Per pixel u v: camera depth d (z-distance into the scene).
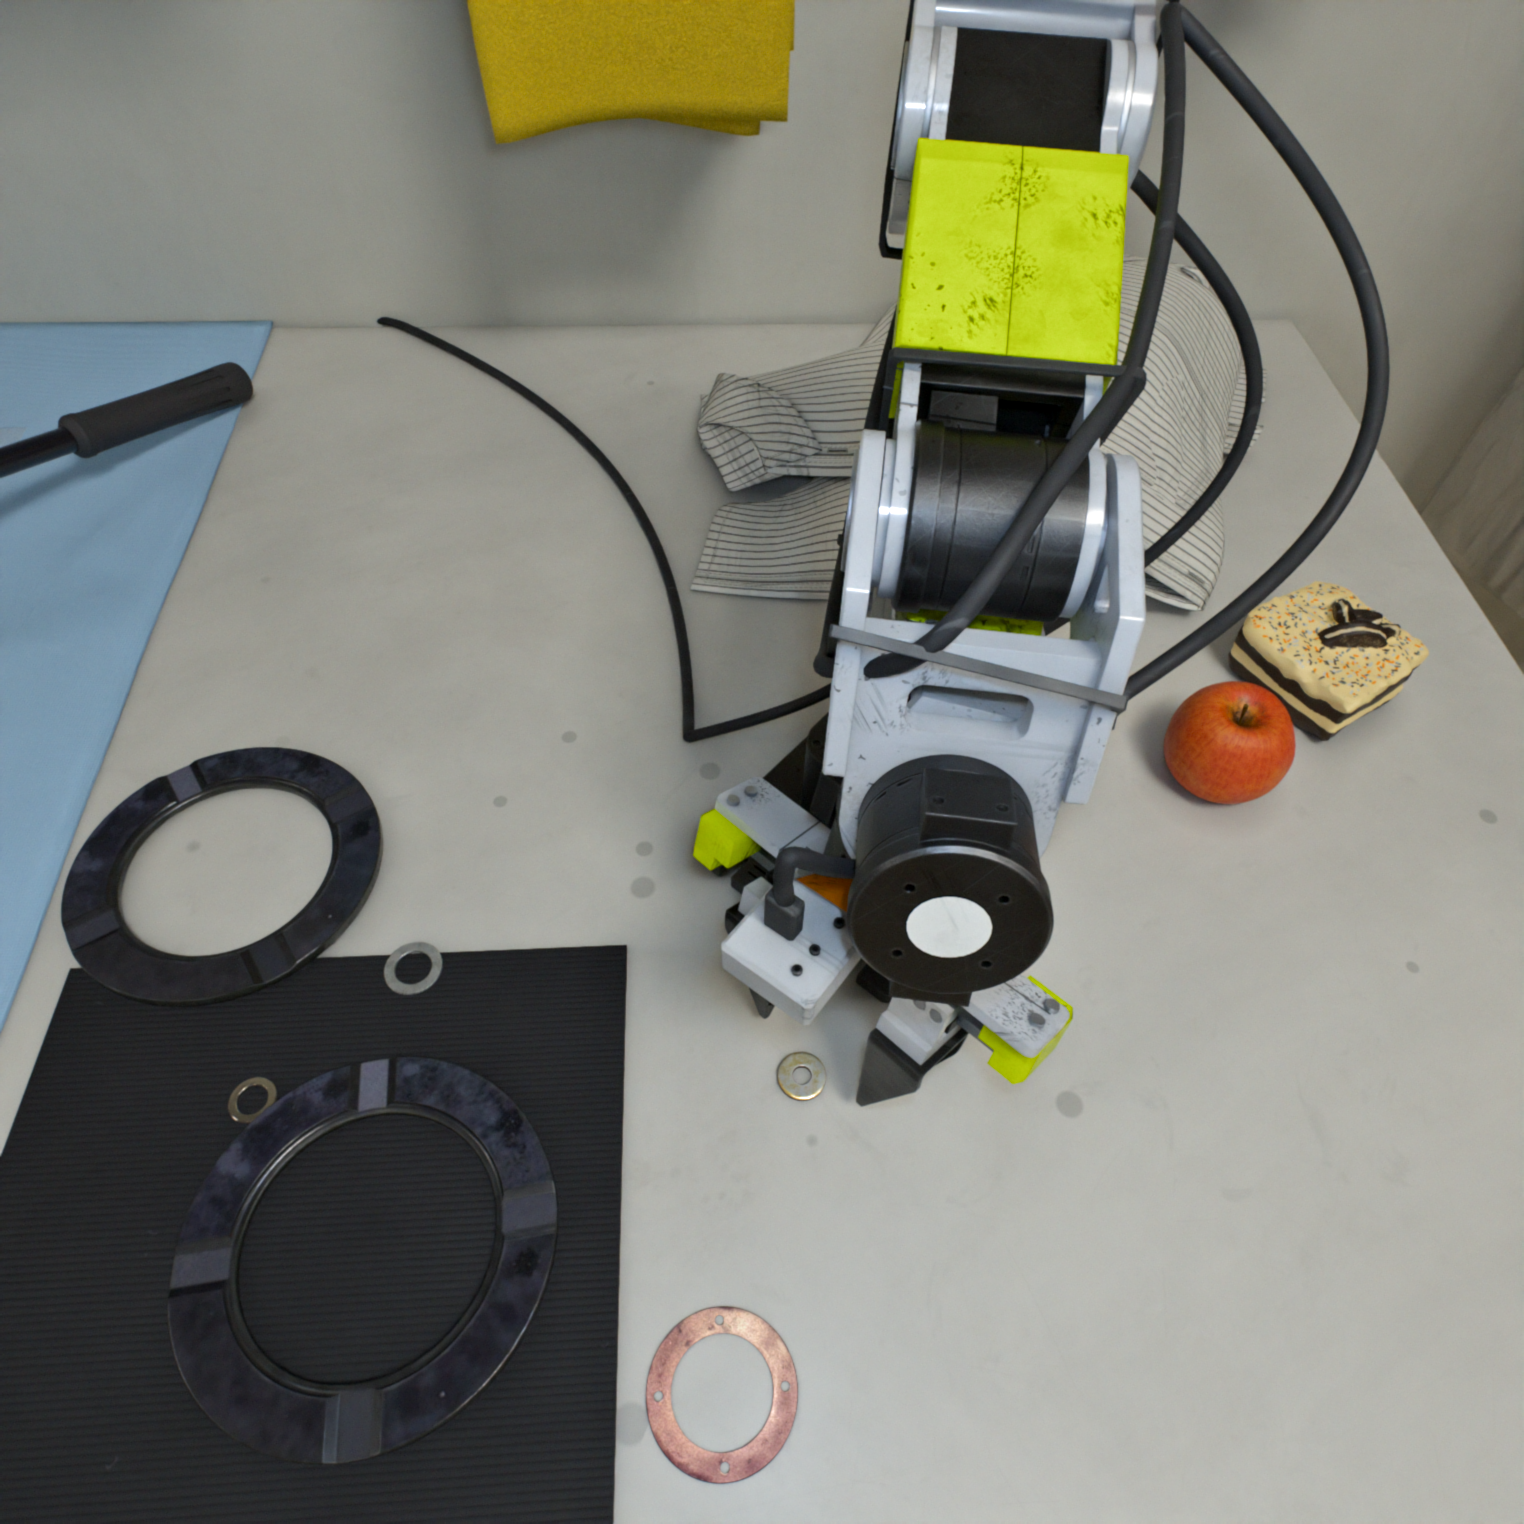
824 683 0.606
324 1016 0.473
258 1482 0.369
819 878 0.359
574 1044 0.468
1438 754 0.587
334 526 0.675
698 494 0.704
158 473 0.698
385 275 0.789
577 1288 0.409
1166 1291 0.418
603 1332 0.400
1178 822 0.554
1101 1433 0.388
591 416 0.753
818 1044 0.475
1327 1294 0.419
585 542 0.673
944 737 0.303
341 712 0.584
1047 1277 0.420
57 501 0.680
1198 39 0.326
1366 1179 0.446
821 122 0.720
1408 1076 0.474
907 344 0.307
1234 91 0.328
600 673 0.606
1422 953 0.512
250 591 0.638
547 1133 0.444
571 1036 0.470
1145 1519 0.373
